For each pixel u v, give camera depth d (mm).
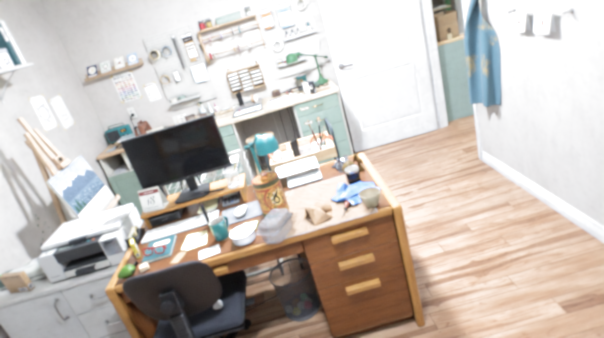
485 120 3311
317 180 2322
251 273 2837
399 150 4253
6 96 2967
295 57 3811
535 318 1977
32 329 2294
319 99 3794
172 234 2195
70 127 3693
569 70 2190
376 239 1920
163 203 2395
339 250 1925
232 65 4194
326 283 1990
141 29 3995
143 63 4076
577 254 2275
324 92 3761
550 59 2315
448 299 2238
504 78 2848
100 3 3879
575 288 2072
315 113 3840
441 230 2817
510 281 2232
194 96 4182
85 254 2191
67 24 3923
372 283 1981
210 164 2335
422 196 3294
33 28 3567
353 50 4090
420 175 3627
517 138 2908
